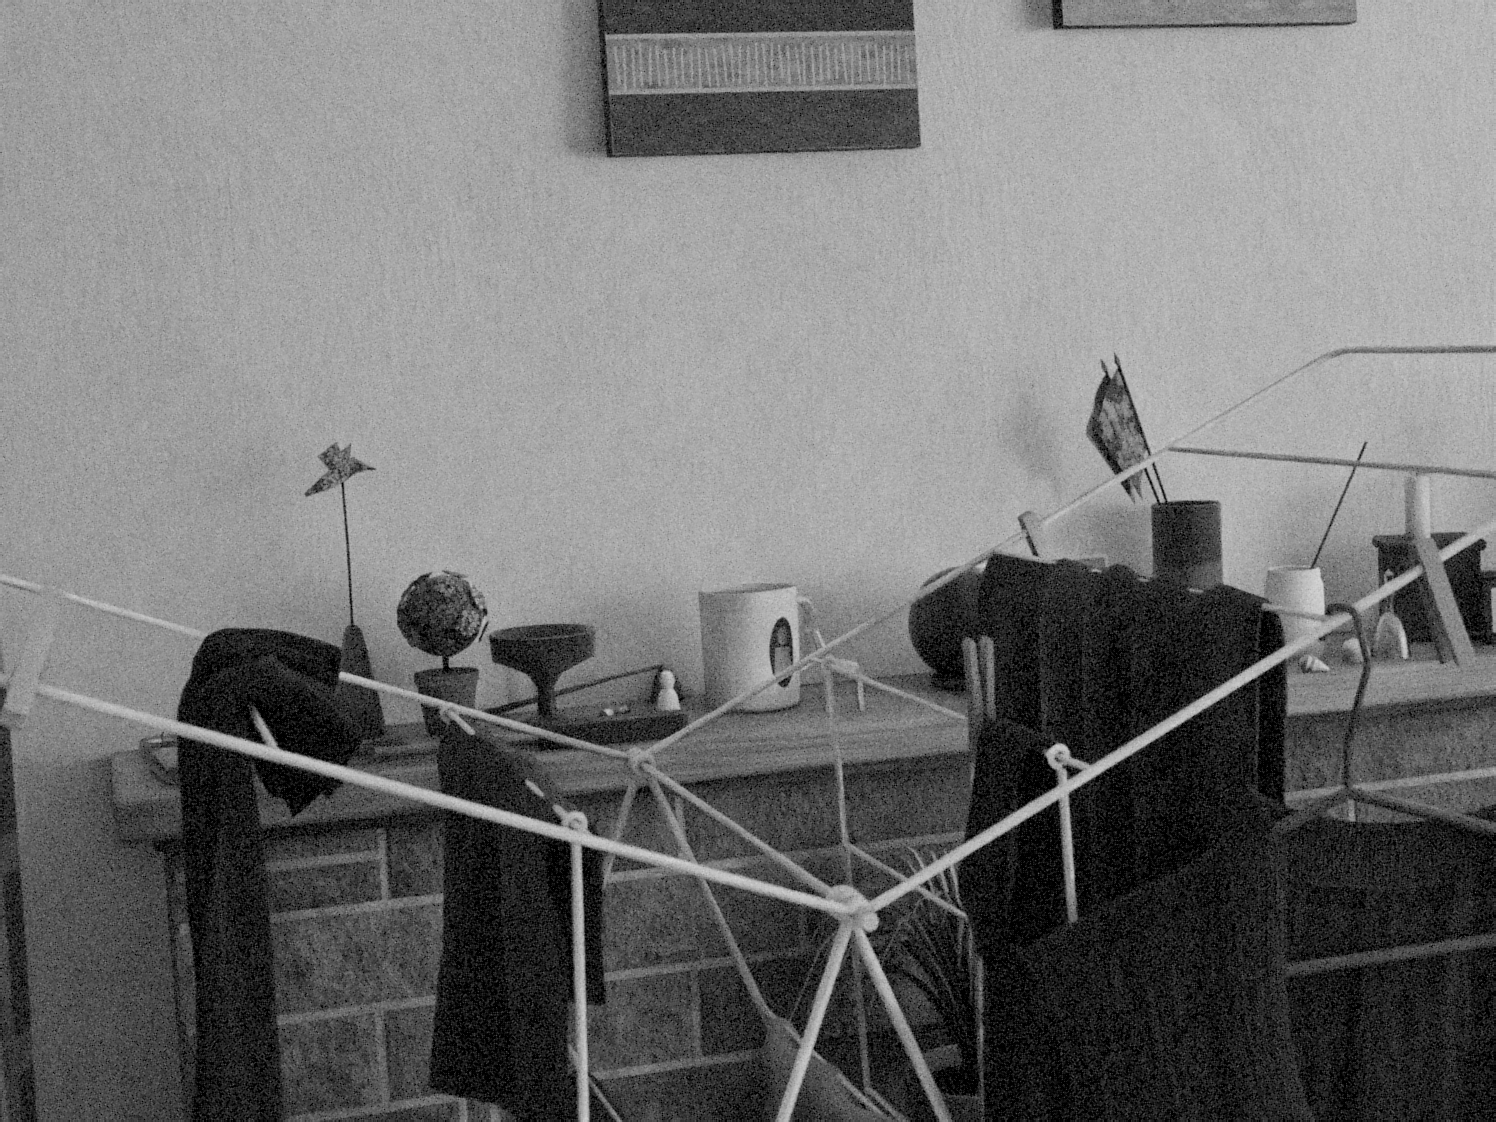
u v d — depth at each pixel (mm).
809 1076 1545
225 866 1223
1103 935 1229
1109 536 2291
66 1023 2037
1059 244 2248
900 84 2151
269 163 2024
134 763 1959
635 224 2124
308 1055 1933
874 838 2066
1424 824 1308
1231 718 1371
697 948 2025
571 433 2124
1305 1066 1294
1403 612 2271
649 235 2129
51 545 1999
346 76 2037
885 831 2065
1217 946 1248
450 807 1136
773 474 2184
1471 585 2265
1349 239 2340
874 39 2142
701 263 2146
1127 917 1234
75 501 2001
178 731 1094
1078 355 2264
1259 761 1389
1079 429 2272
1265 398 2328
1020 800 1352
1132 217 2269
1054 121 2236
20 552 1992
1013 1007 1219
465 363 2090
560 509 2127
